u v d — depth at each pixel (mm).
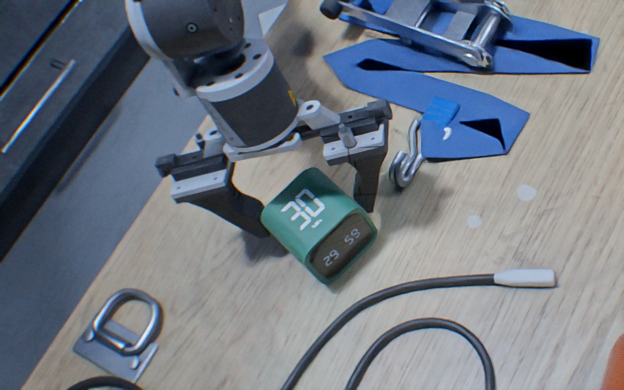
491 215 647
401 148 694
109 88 1943
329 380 607
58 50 1757
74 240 1808
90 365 652
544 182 652
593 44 704
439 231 650
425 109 705
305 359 612
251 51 549
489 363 584
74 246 1800
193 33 496
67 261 1784
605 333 584
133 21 494
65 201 1867
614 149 654
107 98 1947
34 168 1822
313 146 713
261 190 702
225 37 503
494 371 587
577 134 668
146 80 1999
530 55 711
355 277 644
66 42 1769
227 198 614
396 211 666
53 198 1878
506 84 705
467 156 674
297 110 572
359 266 648
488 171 667
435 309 618
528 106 690
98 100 1925
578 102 682
